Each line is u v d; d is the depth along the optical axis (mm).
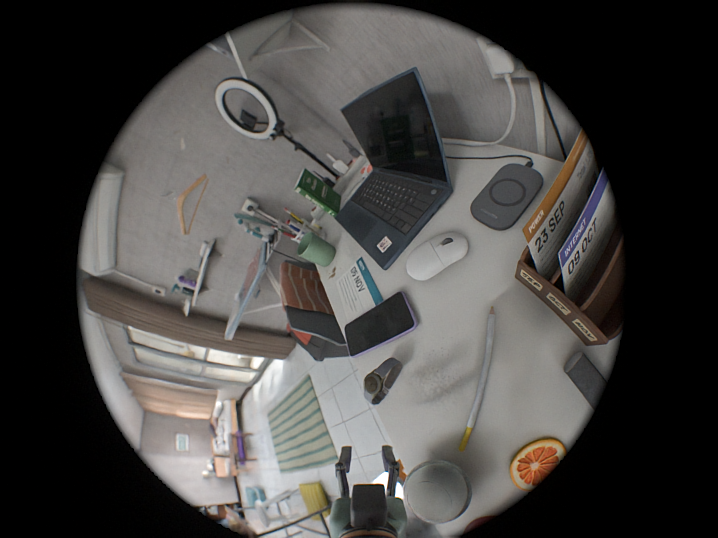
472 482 105
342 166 584
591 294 70
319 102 623
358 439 933
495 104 170
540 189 159
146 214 652
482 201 228
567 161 79
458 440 149
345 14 120
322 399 1305
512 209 187
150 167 519
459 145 302
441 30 93
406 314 269
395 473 105
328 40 213
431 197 303
